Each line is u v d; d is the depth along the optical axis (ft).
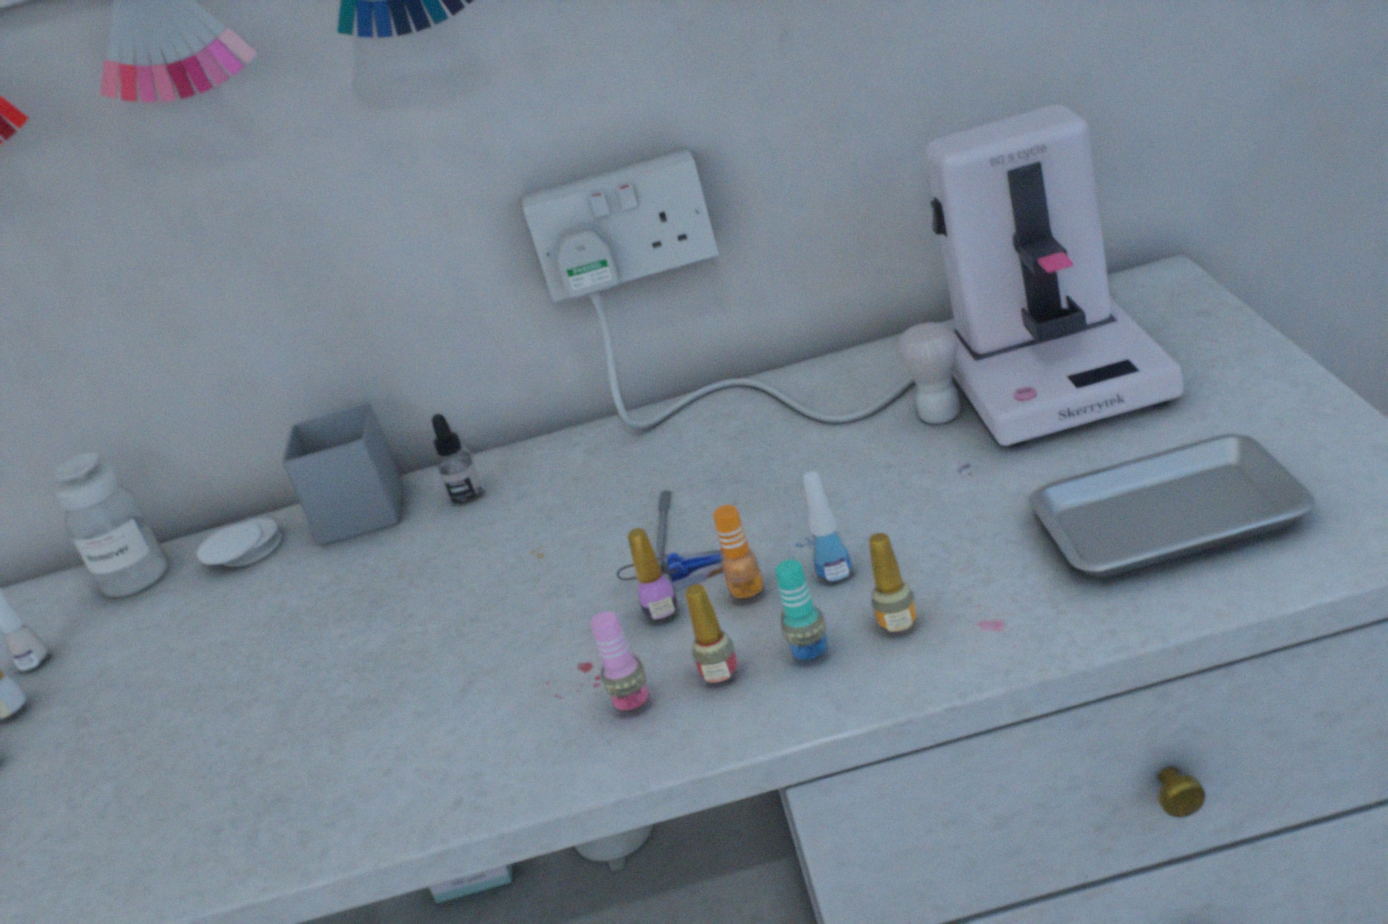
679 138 4.025
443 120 3.924
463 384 4.283
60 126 3.812
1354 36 4.125
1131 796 3.038
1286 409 3.454
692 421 4.147
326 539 4.049
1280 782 3.071
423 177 3.989
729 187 4.106
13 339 4.057
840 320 4.335
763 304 4.282
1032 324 3.629
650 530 3.695
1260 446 3.247
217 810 3.147
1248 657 2.916
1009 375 3.695
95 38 3.723
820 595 3.276
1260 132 4.223
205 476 4.318
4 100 3.597
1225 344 3.782
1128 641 2.888
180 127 3.850
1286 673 2.936
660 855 4.496
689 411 4.204
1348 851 3.190
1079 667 2.860
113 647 3.859
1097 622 2.961
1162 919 3.217
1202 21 4.052
